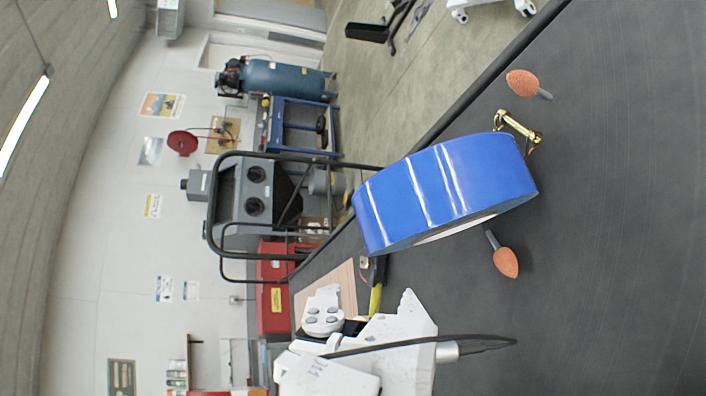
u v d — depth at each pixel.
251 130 3.690
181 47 3.831
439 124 0.373
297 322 1.056
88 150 2.665
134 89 3.231
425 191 0.173
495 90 0.282
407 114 2.163
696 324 0.100
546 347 0.200
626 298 0.147
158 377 2.099
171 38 3.500
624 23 0.149
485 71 0.296
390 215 0.186
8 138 1.345
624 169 0.159
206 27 4.165
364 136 2.891
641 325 0.133
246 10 4.359
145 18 3.647
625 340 0.141
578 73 0.192
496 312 0.258
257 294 2.593
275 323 2.201
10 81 1.289
